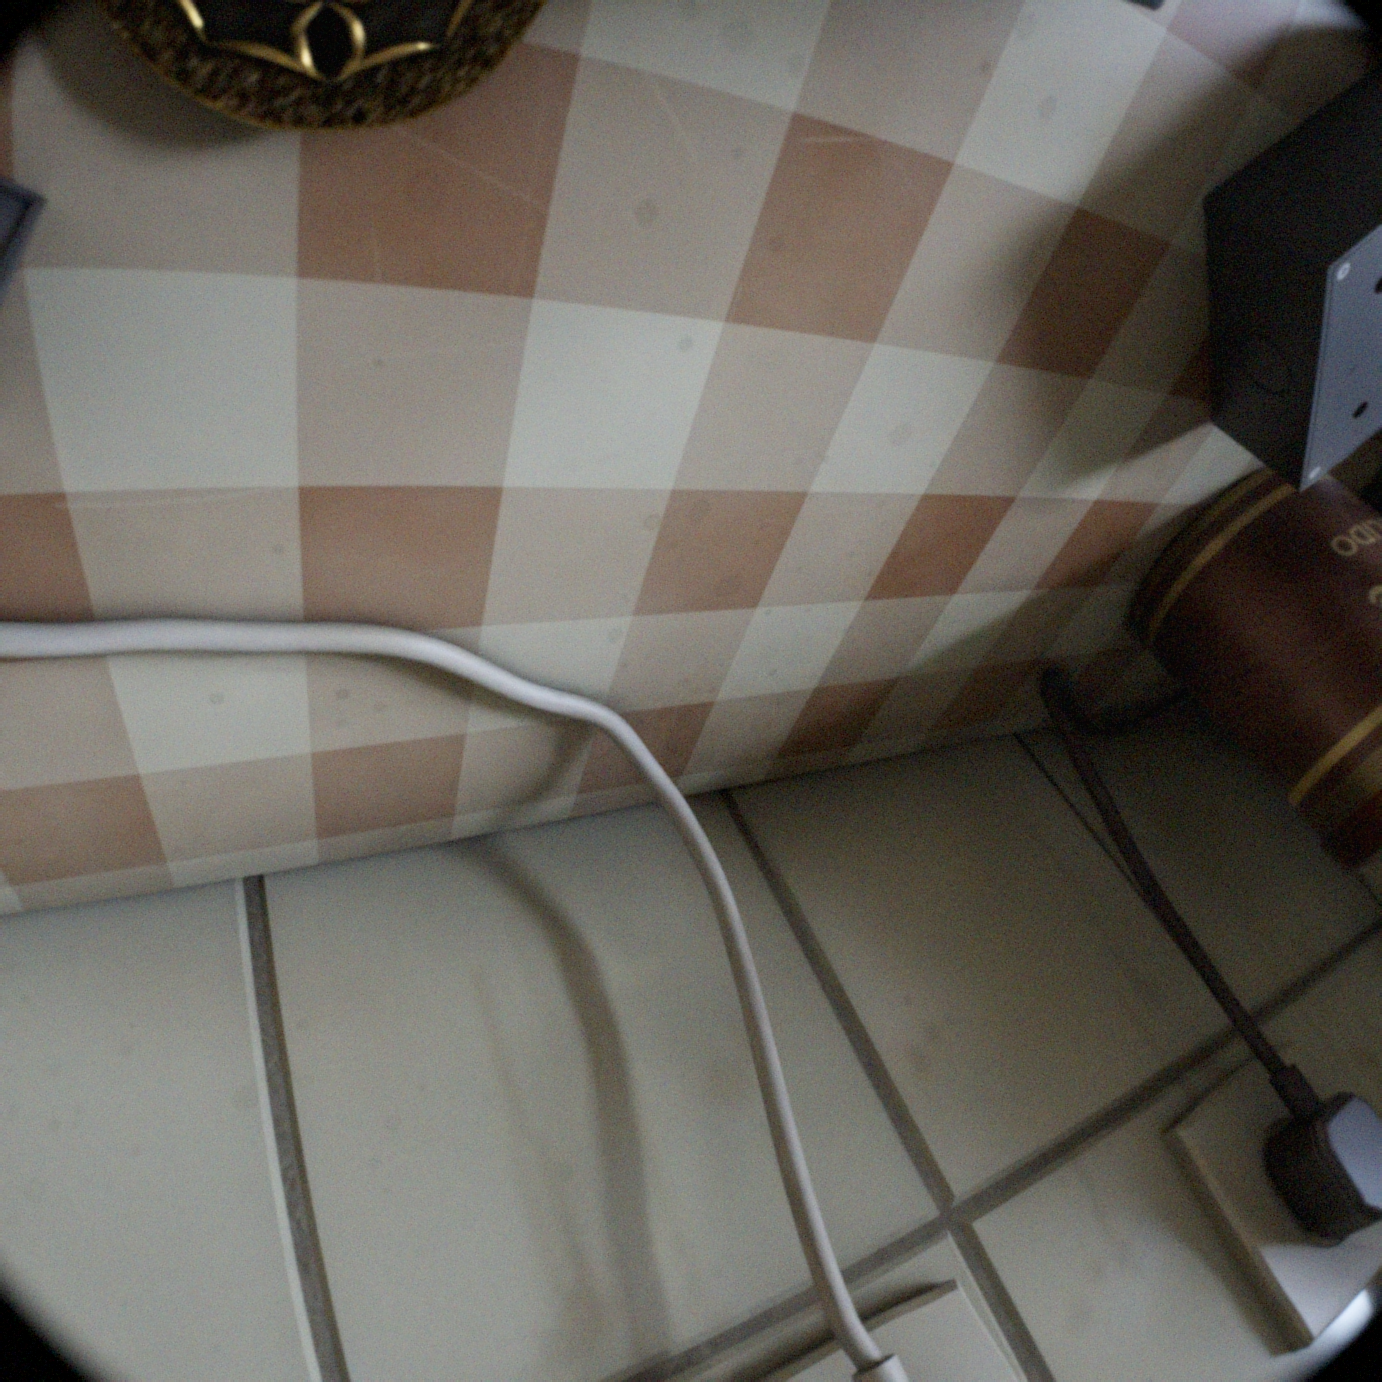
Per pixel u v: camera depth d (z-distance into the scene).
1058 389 0.194
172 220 0.098
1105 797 0.264
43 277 0.095
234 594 0.144
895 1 0.113
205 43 0.080
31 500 0.115
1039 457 0.211
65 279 0.097
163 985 0.183
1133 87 0.139
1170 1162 0.224
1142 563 0.280
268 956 0.197
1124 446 0.223
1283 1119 0.236
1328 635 0.235
